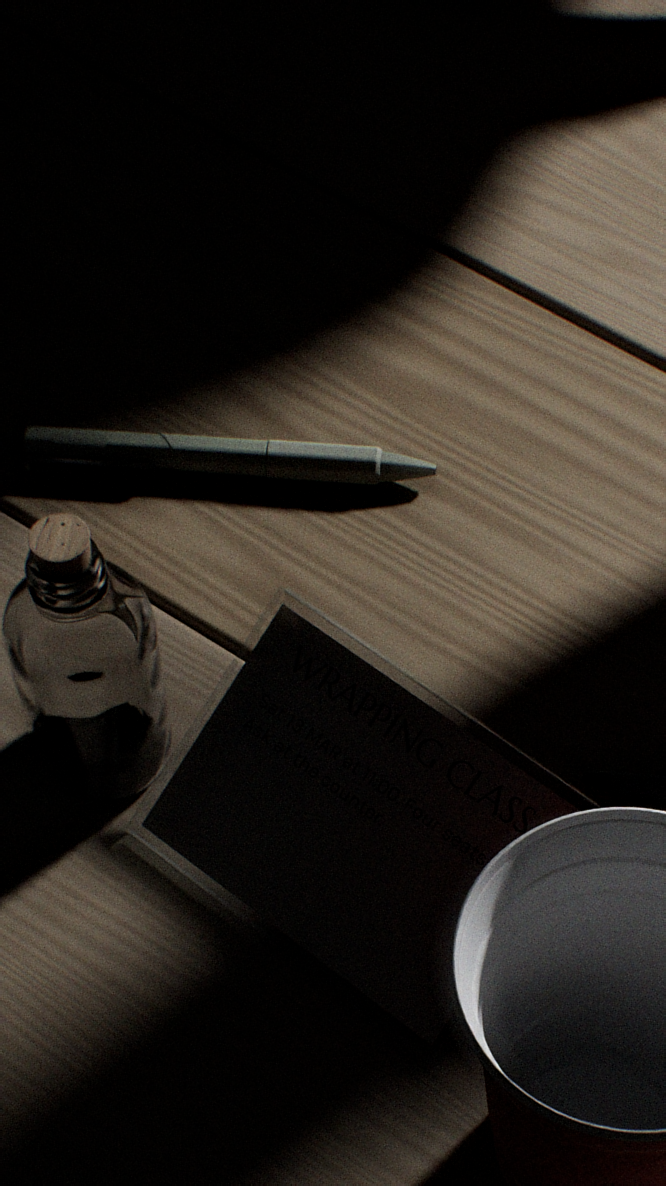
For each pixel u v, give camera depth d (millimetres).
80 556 512
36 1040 556
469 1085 553
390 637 623
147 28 752
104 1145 542
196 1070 553
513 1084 435
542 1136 466
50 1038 557
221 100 734
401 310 688
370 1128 546
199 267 695
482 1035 457
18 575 631
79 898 578
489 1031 497
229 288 691
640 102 738
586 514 648
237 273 694
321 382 672
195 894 579
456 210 710
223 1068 554
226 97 735
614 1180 478
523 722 610
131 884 580
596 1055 552
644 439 663
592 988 526
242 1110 548
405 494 650
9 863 583
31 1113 546
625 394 672
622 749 606
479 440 661
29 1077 551
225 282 692
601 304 690
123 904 577
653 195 716
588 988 525
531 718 610
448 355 679
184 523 643
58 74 740
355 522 644
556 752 605
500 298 691
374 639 623
